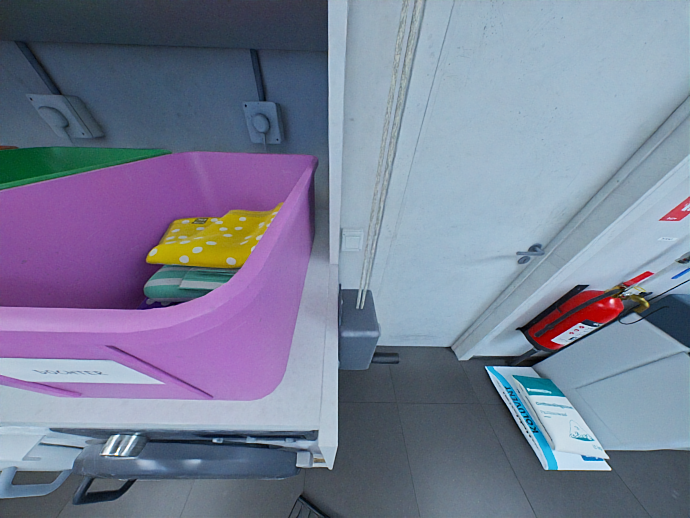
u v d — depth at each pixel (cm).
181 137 52.9
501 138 60.7
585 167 66.3
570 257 80.6
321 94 46.7
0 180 32.4
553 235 85.1
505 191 72.1
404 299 116.9
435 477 101.4
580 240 77.5
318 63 43.2
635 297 90.9
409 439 113.2
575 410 110.8
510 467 105.0
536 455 109.1
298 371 21.5
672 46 47.5
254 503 93.1
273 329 15.1
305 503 89.5
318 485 98.2
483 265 97.5
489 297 115.1
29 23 32.1
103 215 23.9
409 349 157.5
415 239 87.0
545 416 108.2
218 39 36.4
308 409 18.7
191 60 43.0
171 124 50.9
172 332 7.1
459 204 75.6
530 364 150.2
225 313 8.0
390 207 65.1
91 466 30.4
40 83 45.7
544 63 49.6
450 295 114.0
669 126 56.6
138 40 38.2
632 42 47.1
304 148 54.5
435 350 157.4
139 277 28.0
